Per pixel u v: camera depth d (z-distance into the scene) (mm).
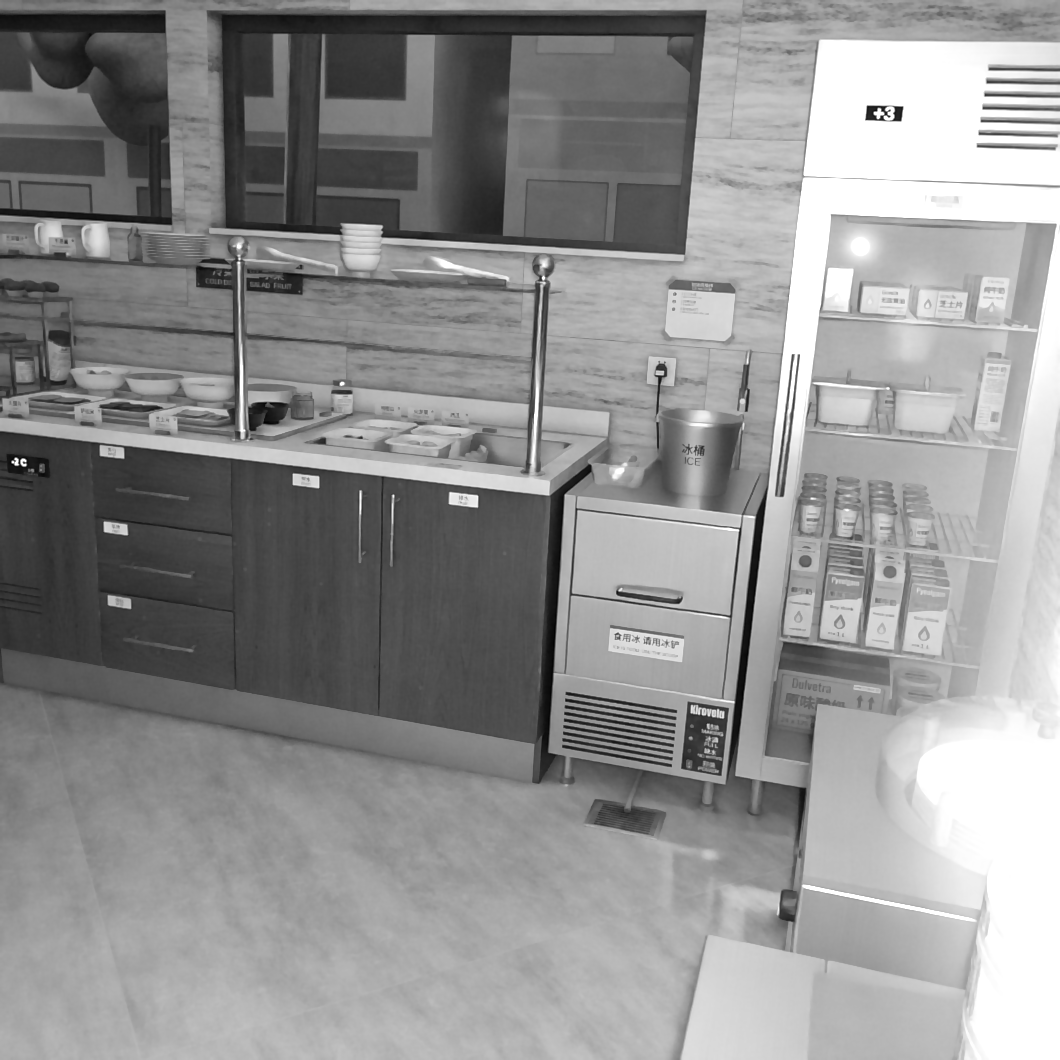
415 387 3599
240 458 3021
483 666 2990
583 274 3355
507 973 2298
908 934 1109
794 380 2527
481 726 3037
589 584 2907
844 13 2984
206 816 2836
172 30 3535
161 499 3150
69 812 2820
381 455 2978
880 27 2968
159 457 3117
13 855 2619
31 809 2824
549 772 3169
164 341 3820
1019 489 2505
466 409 3545
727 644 2843
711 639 2851
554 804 2992
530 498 2833
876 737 1454
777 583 2715
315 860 2667
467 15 3344
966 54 2328
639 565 2855
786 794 3117
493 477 2826
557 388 3466
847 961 1135
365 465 2920
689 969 2342
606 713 2986
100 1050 2025
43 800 2870
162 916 2422
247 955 2309
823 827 1219
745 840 2864
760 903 2592
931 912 1096
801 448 2623
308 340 2943
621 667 2941
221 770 3077
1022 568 2545
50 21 3745
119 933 2357
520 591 2905
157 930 2374
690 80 3219
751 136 3126
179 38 3535
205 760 3129
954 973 1105
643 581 2863
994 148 2355
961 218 2407
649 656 2911
